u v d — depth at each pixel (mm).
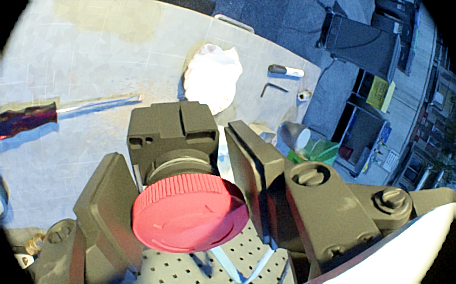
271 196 52
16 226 205
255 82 434
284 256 583
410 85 3003
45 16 143
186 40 292
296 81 532
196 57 298
